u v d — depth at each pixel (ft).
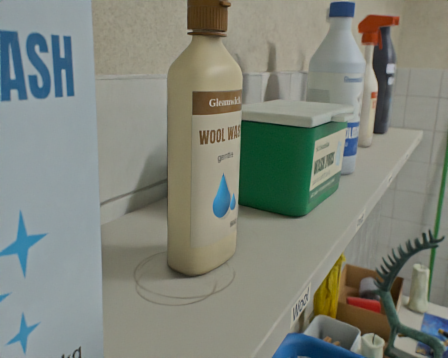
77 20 0.719
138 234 1.504
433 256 7.461
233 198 1.287
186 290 1.158
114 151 1.621
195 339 0.962
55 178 0.713
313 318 3.812
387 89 3.727
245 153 1.753
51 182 0.707
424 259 7.962
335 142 1.896
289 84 3.139
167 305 1.087
